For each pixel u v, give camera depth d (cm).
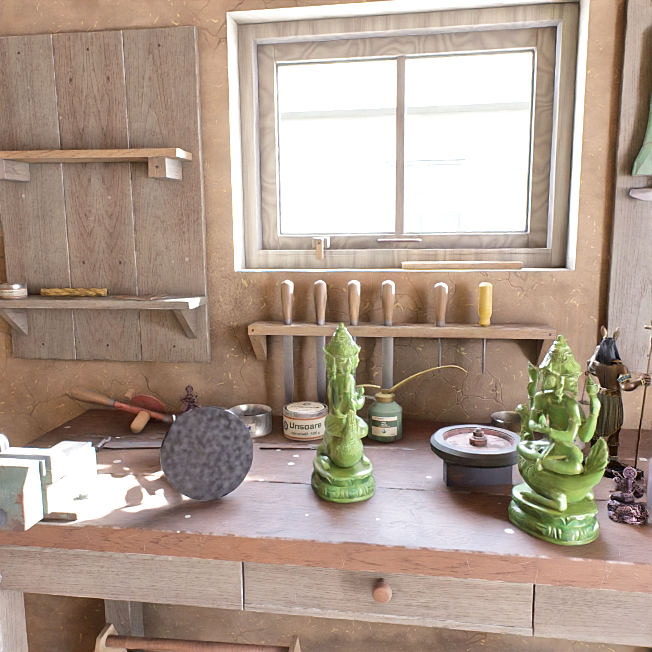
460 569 89.0
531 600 94.2
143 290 155.0
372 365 150.9
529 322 143.5
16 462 94.1
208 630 169.2
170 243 152.0
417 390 150.0
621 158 133.4
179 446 104.3
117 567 104.6
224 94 146.7
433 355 148.2
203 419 106.0
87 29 149.5
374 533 93.7
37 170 154.5
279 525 96.6
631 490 96.6
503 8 142.1
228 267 152.8
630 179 133.7
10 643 111.9
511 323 144.2
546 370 90.3
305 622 164.2
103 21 148.6
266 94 156.6
